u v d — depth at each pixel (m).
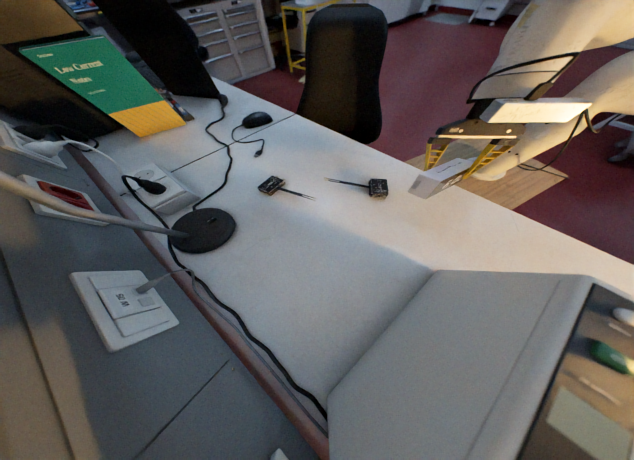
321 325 0.292
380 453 0.139
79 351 0.141
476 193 0.476
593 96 0.278
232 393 0.196
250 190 0.439
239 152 0.511
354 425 0.175
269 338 0.284
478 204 0.404
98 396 0.127
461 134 0.261
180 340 0.210
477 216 0.389
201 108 0.633
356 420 0.178
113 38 1.944
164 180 0.392
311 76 0.566
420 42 3.136
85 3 1.497
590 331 0.122
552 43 0.169
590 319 0.126
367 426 0.165
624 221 1.299
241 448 0.158
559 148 1.701
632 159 1.609
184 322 0.238
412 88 2.332
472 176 0.503
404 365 0.194
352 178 0.452
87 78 0.399
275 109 0.620
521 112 0.187
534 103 0.179
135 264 0.271
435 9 4.024
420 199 0.415
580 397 0.106
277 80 2.523
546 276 0.166
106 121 0.533
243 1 1.928
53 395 0.114
